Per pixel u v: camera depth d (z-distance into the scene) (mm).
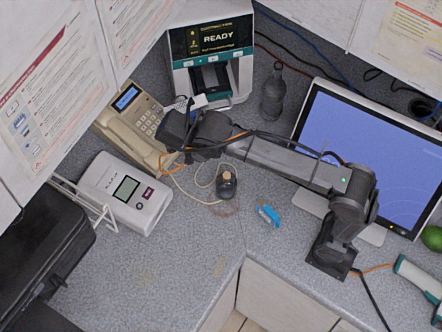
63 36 1046
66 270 1431
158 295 1644
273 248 1690
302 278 1664
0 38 915
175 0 1340
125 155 1761
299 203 1725
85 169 1759
